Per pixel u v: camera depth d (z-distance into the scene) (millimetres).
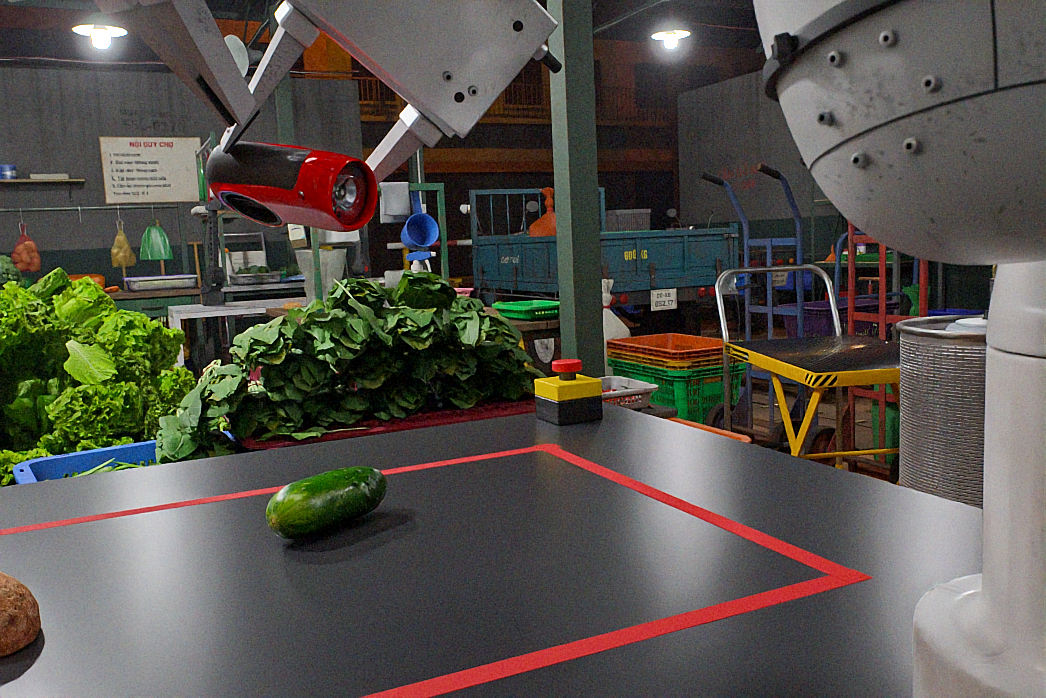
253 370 1708
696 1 8487
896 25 192
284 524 716
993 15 181
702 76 26555
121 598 632
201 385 1803
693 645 519
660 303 5793
